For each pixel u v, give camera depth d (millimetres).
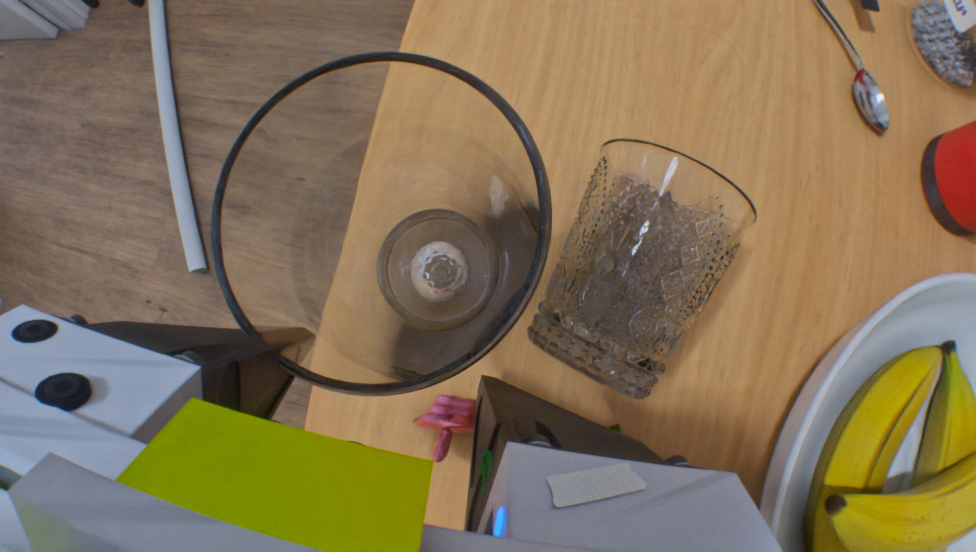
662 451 253
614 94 273
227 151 1221
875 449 195
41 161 1247
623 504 63
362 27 1243
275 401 113
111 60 1270
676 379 257
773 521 172
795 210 264
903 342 220
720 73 273
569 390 258
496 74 276
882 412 200
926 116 267
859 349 216
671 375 257
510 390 123
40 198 1234
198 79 1247
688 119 271
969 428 194
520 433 91
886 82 270
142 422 55
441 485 255
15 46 1305
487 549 50
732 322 259
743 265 262
